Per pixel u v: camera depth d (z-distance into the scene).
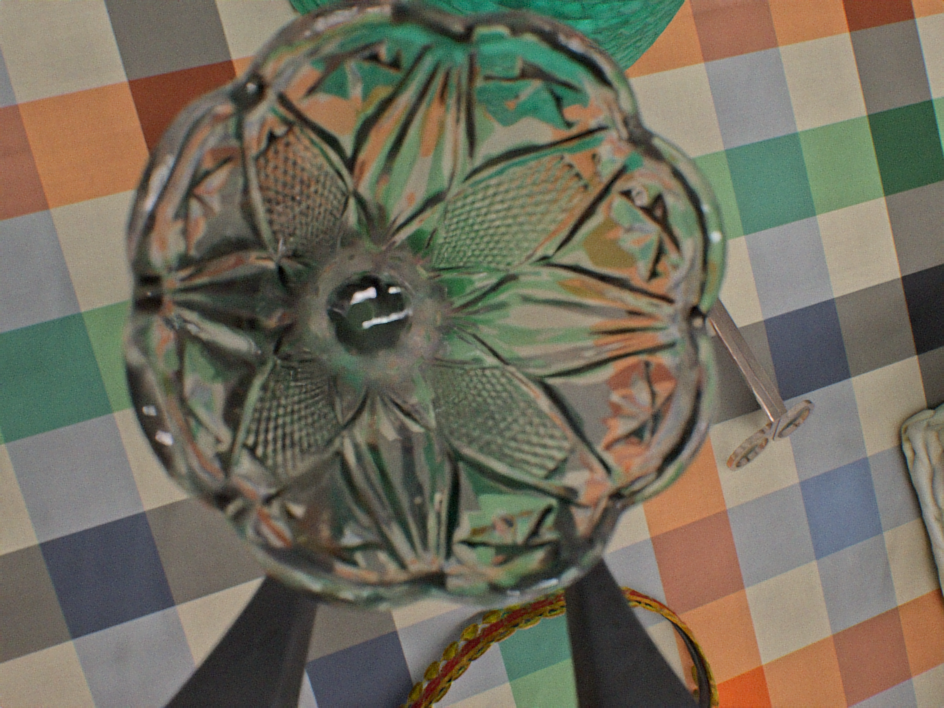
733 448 0.417
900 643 0.449
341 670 0.373
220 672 0.120
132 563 0.348
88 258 0.339
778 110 0.415
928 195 0.440
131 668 0.350
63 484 0.340
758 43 0.410
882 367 0.437
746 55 0.409
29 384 0.335
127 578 0.348
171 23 0.342
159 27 0.341
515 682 0.394
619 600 0.136
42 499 0.338
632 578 0.406
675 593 0.413
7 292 0.331
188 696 0.116
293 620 0.129
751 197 0.413
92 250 0.339
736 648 0.423
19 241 0.332
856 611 0.441
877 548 0.442
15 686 0.339
